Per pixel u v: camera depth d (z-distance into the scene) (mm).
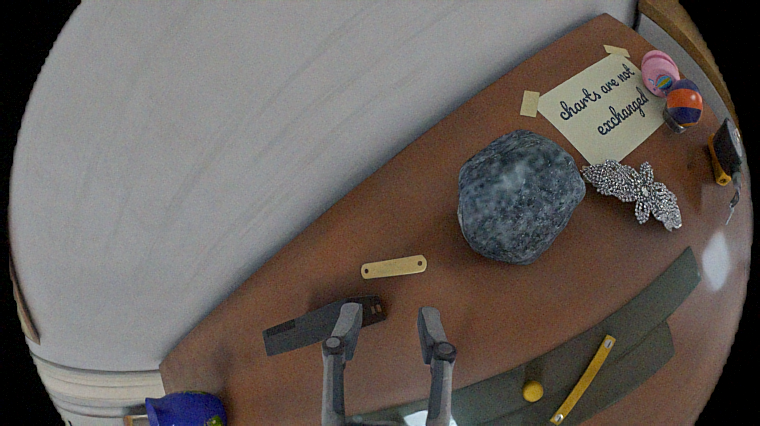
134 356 358
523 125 195
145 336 317
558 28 195
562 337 143
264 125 165
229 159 172
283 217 267
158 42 79
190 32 87
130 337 291
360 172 269
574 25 195
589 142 163
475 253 190
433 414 70
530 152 113
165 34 78
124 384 739
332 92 171
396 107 213
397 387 188
